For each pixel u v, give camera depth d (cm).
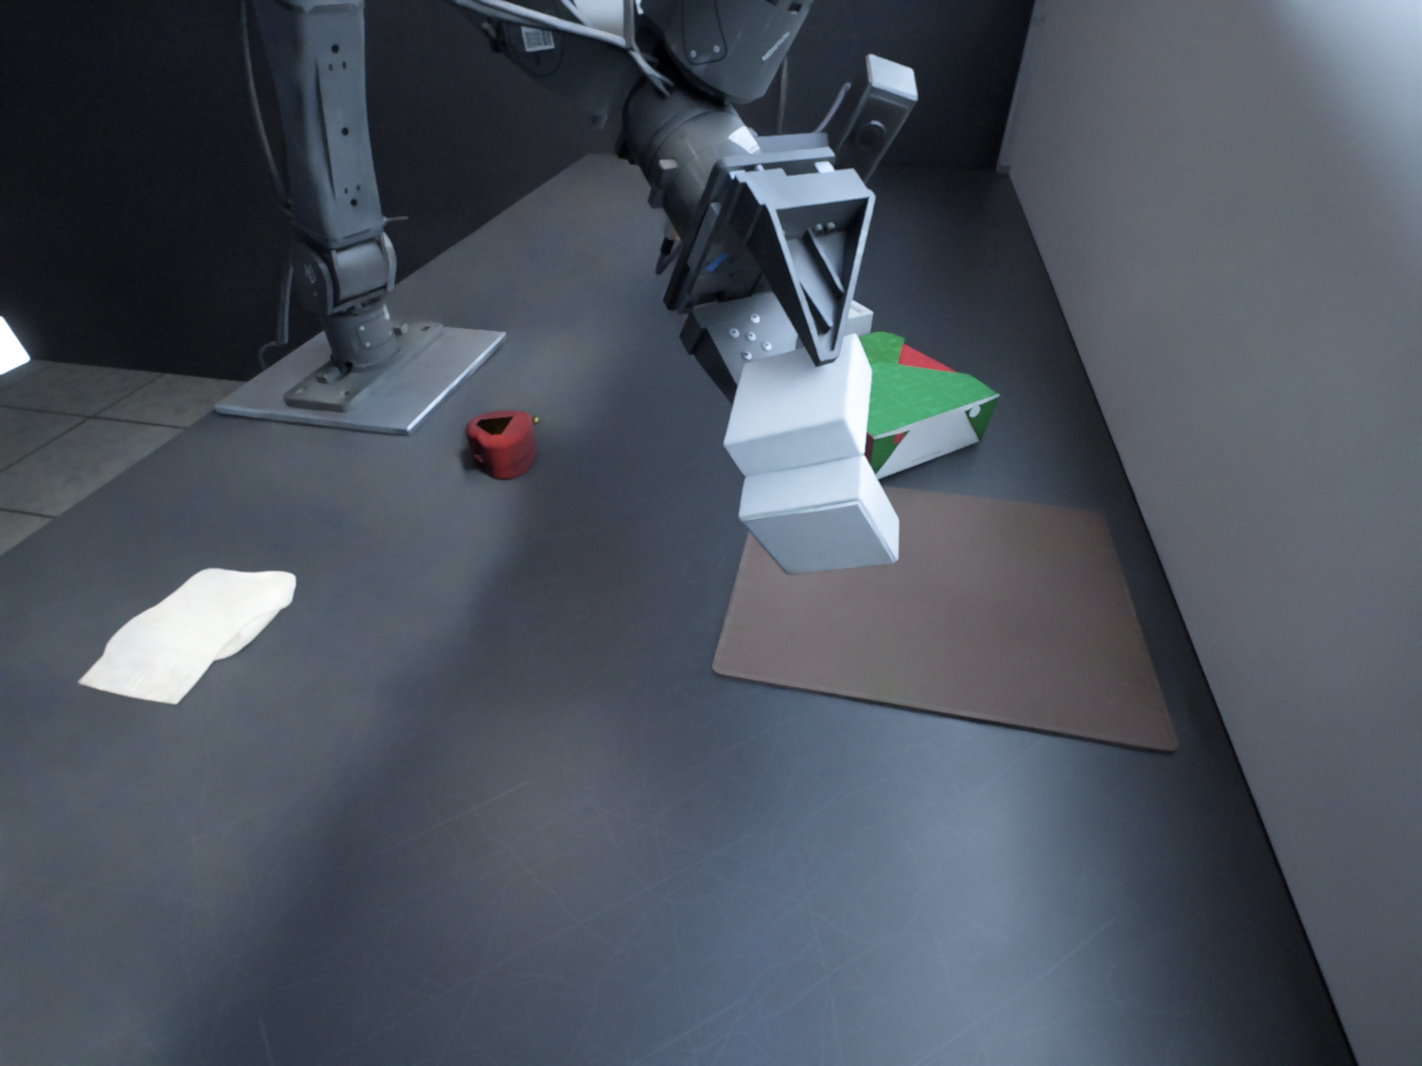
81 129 198.7
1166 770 39.6
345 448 65.9
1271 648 38.4
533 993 31.7
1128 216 68.9
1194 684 44.1
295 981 32.2
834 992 31.5
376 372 73.0
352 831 37.5
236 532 56.7
